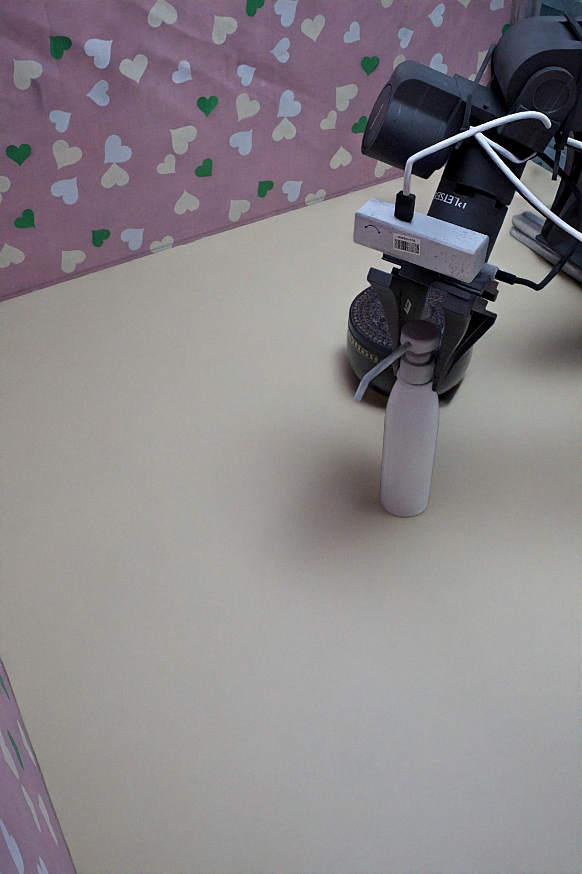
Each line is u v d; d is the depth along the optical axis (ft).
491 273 2.053
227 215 3.822
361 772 2.029
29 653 2.297
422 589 2.409
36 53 2.975
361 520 2.602
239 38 3.321
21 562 2.525
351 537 2.555
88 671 2.252
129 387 3.094
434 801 1.971
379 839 1.913
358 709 2.148
